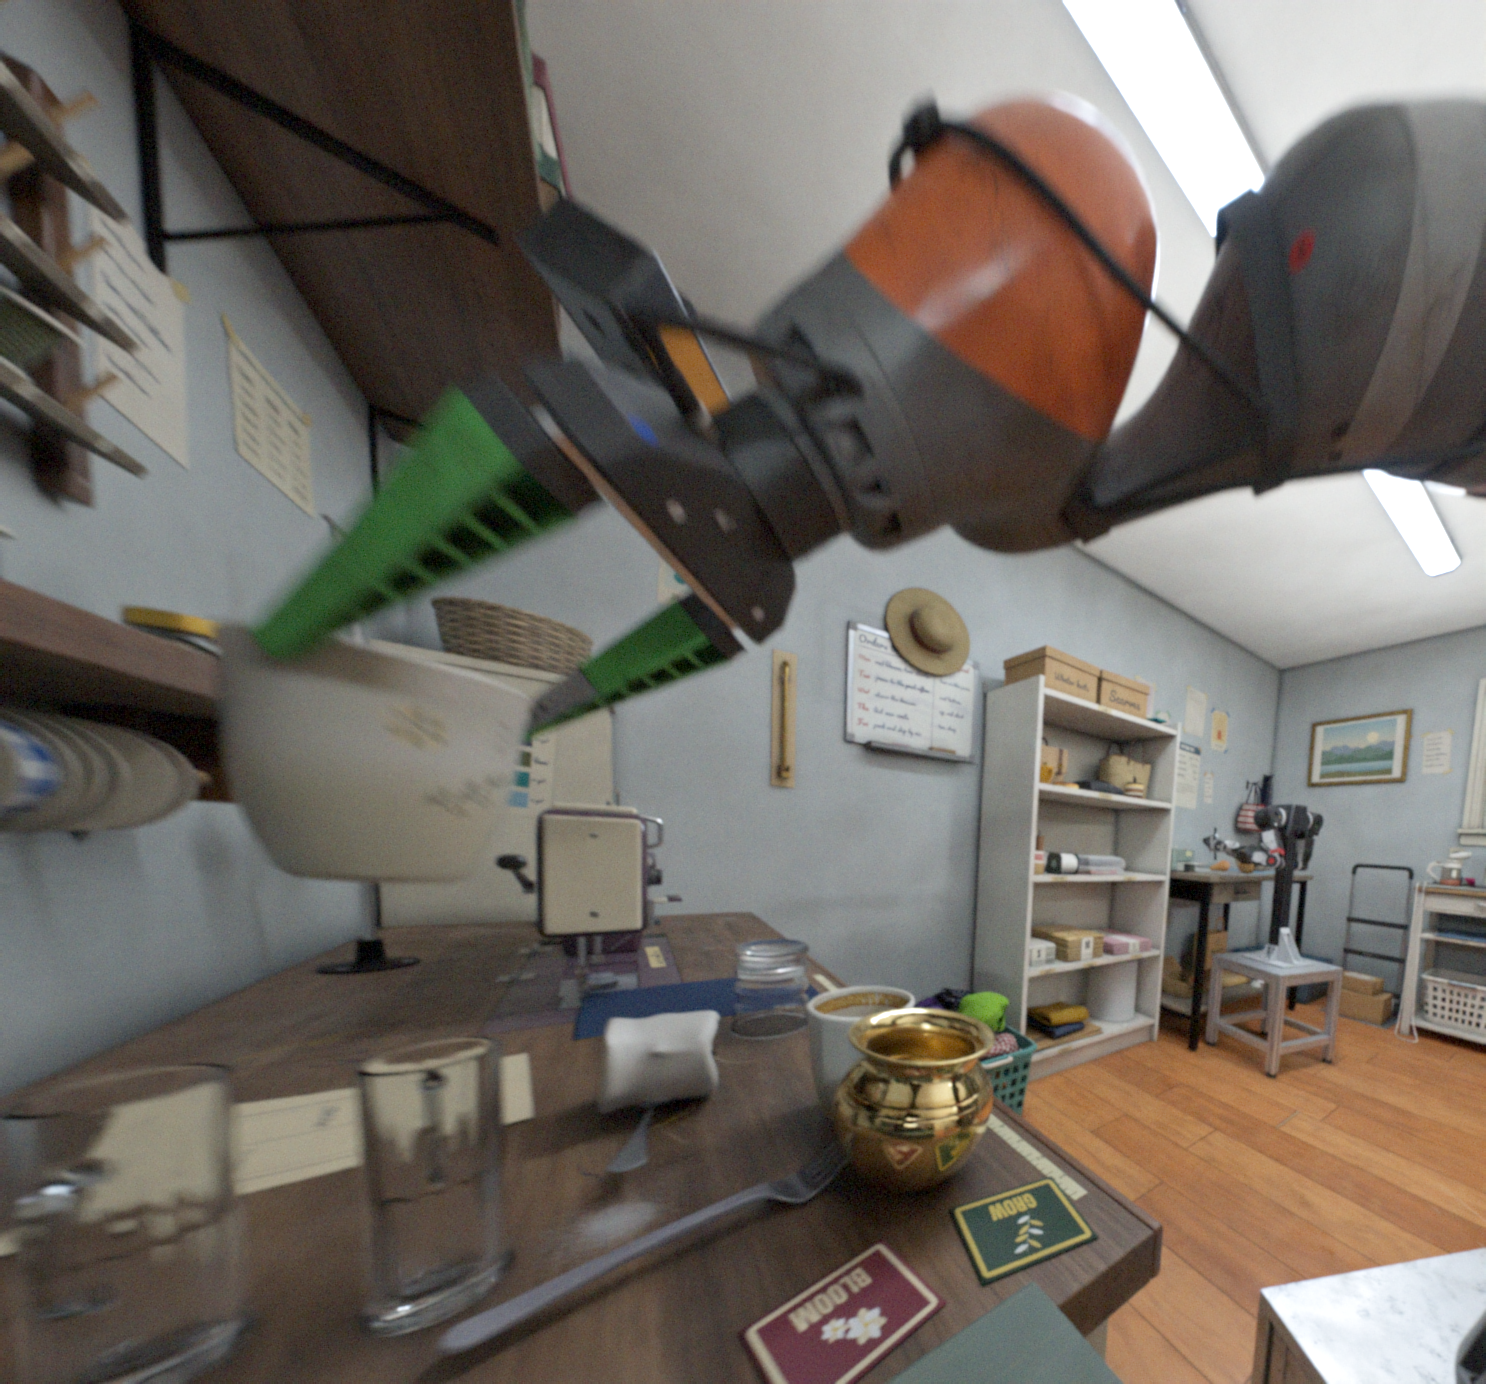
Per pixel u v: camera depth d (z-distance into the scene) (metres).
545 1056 0.484
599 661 0.273
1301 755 3.738
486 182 0.614
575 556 1.302
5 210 0.401
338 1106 0.384
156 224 0.524
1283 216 0.228
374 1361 0.212
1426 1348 0.435
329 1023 0.527
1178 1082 2.112
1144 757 2.437
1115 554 2.448
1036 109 0.208
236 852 0.635
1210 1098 1.991
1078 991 2.652
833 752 1.766
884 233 0.205
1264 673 3.698
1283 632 3.197
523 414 0.168
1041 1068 2.076
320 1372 0.206
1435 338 0.236
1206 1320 1.050
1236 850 2.387
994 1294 0.260
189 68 0.529
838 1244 0.285
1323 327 0.232
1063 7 0.852
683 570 0.249
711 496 0.211
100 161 0.474
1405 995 2.850
